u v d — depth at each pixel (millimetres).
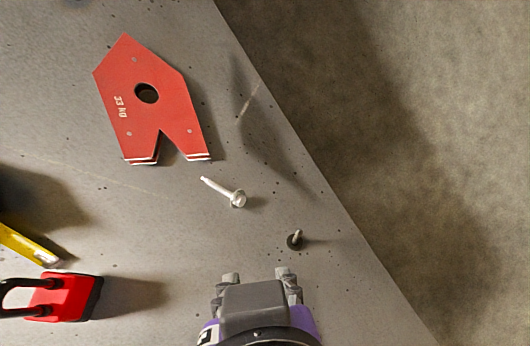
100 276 378
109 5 422
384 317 478
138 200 407
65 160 394
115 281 394
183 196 420
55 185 390
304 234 457
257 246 438
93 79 410
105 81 398
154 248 406
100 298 389
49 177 389
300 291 216
